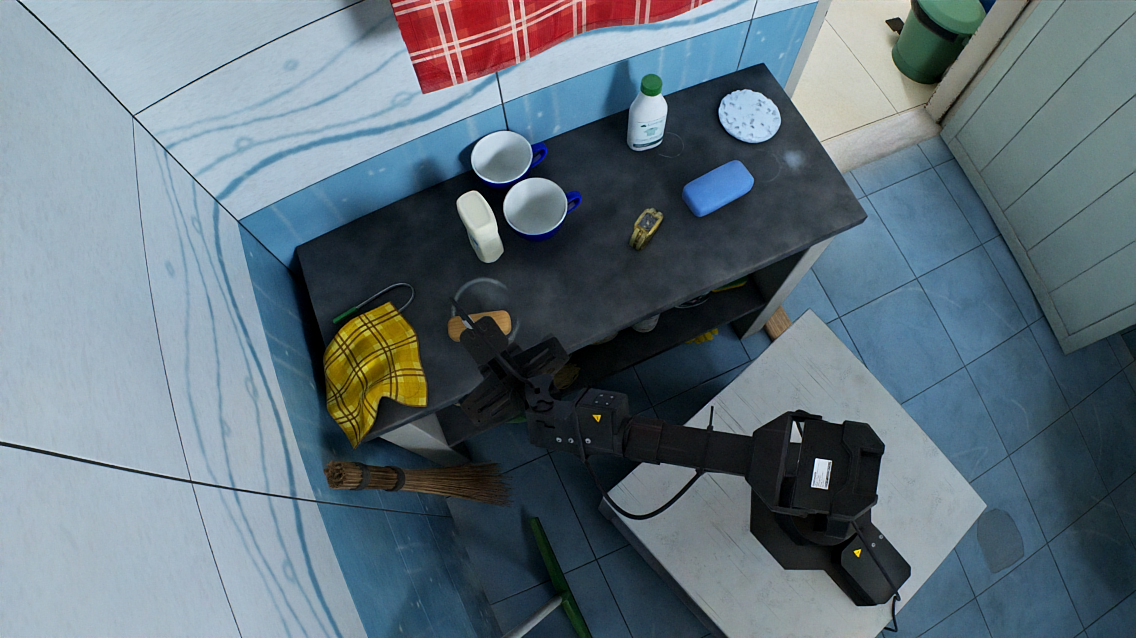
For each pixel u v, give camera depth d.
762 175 1.090
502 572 1.626
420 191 1.099
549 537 1.650
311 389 0.992
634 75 1.053
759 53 1.133
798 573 0.975
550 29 0.637
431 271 1.053
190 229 0.739
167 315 0.601
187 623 0.418
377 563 0.933
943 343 1.768
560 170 1.101
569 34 0.662
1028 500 1.618
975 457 1.665
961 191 1.916
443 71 0.627
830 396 1.058
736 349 1.783
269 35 0.661
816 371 1.071
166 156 0.727
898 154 1.958
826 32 2.115
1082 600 1.518
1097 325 1.546
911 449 1.026
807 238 1.053
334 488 0.881
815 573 0.974
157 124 0.686
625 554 1.632
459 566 1.474
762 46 1.115
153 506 0.447
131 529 0.404
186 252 0.704
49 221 0.428
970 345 1.763
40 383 0.360
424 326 1.026
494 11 0.571
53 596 0.296
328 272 1.059
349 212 1.063
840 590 0.963
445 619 1.143
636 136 1.064
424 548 1.244
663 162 1.101
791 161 1.097
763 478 0.635
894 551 0.927
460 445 1.623
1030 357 1.745
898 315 1.798
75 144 0.500
